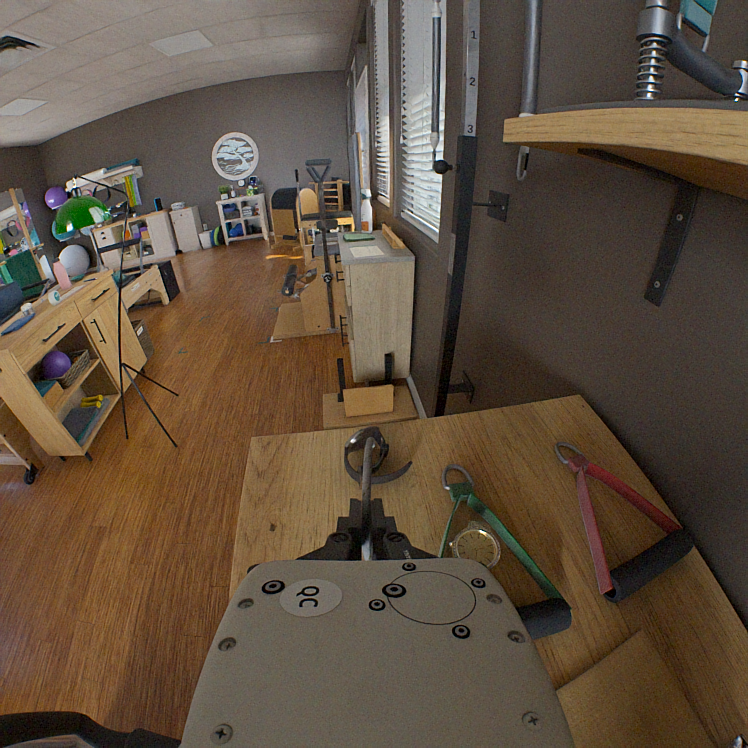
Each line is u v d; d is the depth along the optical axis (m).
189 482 1.280
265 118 4.119
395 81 1.299
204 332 2.430
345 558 0.123
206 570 0.963
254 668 0.055
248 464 0.354
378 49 1.686
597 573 0.226
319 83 3.902
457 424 0.404
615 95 0.260
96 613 0.740
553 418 0.404
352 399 1.535
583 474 0.303
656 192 0.258
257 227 5.231
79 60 1.520
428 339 1.361
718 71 0.099
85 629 0.680
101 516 1.077
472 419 0.410
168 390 1.667
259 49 2.627
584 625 0.195
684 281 0.251
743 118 0.063
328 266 1.981
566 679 0.162
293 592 0.087
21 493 1.078
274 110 4.064
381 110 1.997
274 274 3.513
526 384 0.630
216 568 0.975
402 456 0.365
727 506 0.203
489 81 0.525
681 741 0.091
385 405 1.594
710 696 0.109
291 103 4.041
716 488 0.219
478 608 0.080
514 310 0.645
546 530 0.276
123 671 0.607
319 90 3.977
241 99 3.838
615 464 0.332
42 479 1.176
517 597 0.226
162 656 0.684
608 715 0.127
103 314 1.486
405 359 1.705
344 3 1.792
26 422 1.054
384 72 1.666
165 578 0.912
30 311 1.073
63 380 1.189
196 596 0.878
